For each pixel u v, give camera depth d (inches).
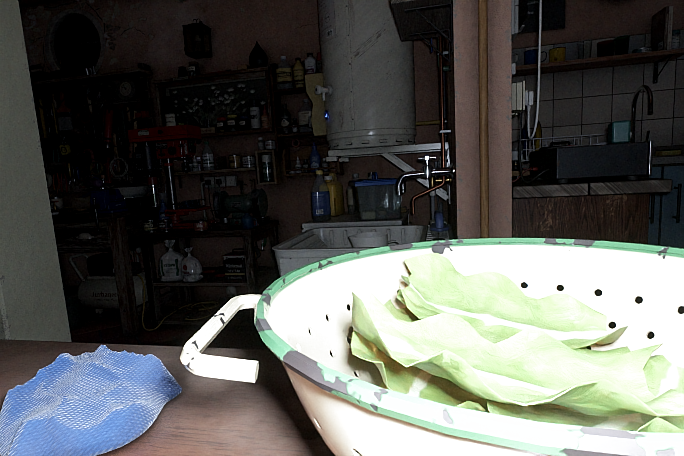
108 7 116.66
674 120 91.60
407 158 105.37
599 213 46.49
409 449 3.68
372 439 3.97
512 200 48.24
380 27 70.64
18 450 8.68
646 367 6.85
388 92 72.36
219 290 122.53
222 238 119.79
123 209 101.40
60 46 123.82
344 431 4.31
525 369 6.37
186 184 119.68
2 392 12.36
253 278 99.75
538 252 9.90
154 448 9.34
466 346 6.82
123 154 118.92
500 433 2.98
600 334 8.18
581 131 95.97
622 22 91.24
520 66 89.74
